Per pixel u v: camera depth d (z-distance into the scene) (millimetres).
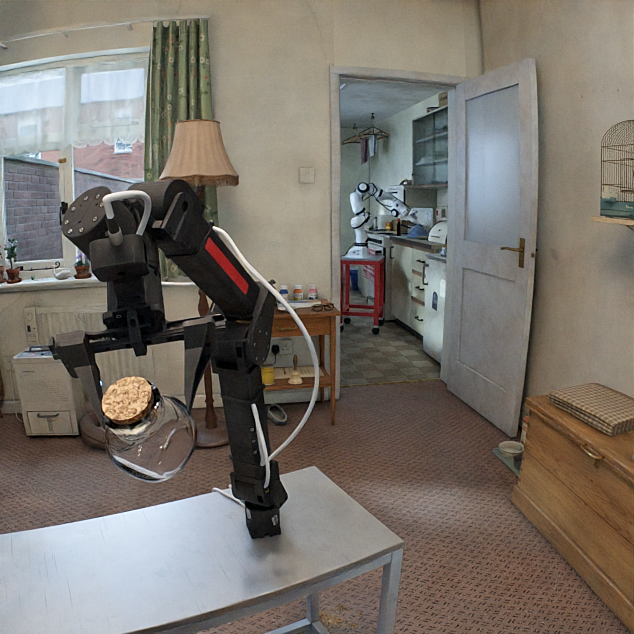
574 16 1902
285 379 2876
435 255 3844
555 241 2374
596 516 1459
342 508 933
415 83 2898
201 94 2522
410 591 1534
